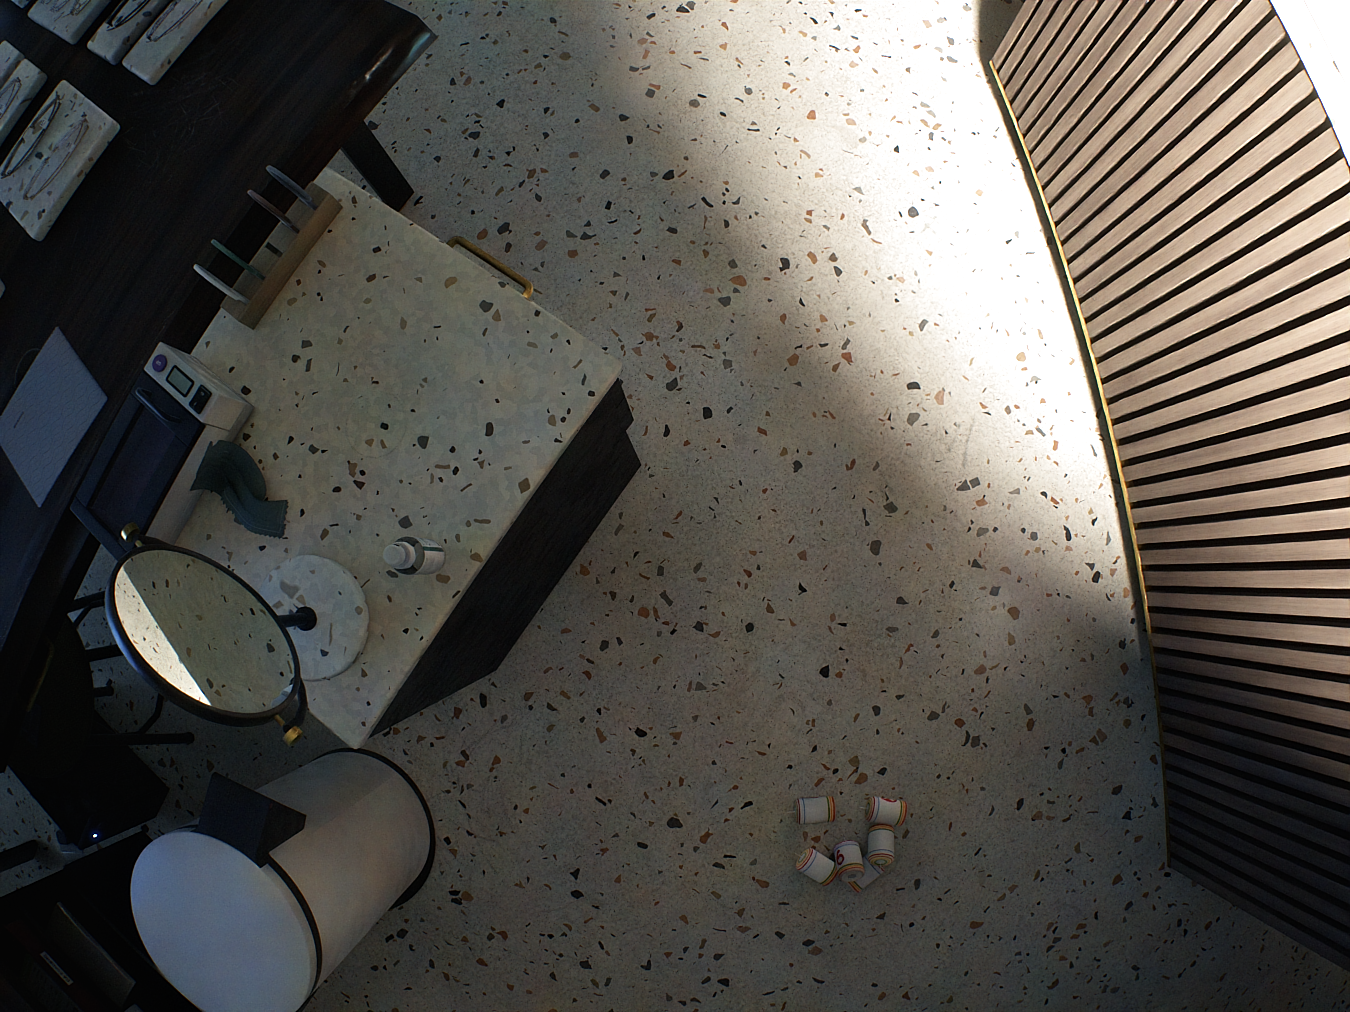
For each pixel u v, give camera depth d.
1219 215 0.954
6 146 0.821
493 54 1.607
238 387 0.797
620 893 1.467
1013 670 1.497
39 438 0.784
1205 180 0.981
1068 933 1.448
